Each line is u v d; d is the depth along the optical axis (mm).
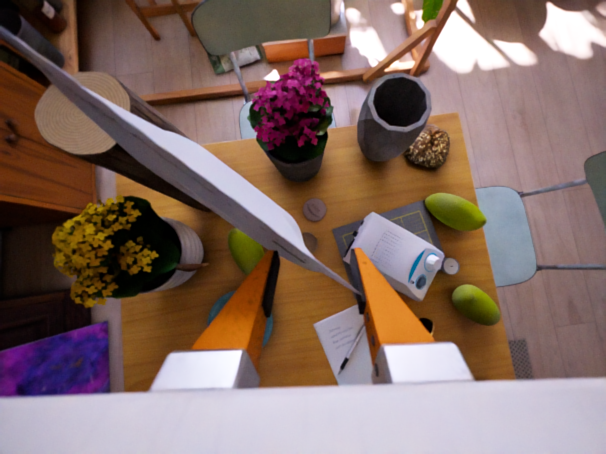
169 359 60
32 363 921
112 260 332
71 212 1104
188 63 1381
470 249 515
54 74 65
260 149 540
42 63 61
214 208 119
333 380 485
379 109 464
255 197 136
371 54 1389
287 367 488
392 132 369
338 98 1359
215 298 503
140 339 494
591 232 1275
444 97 1360
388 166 536
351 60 1385
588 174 608
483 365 489
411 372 57
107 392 1169
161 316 499
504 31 1407
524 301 1235
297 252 84
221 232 519
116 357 1201
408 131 366
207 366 59
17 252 1259
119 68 1377
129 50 1390
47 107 241
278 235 74
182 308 501
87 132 238
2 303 915
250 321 73
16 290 1237
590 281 1247
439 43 1398
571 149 1327
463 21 1414
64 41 1219
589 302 1235
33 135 989
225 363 59
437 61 1385
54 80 81
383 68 1256
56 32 1225
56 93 243
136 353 491
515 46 1396
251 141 542
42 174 1002
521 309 1230
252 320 73
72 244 283
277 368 488
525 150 1326
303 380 485
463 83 1370
